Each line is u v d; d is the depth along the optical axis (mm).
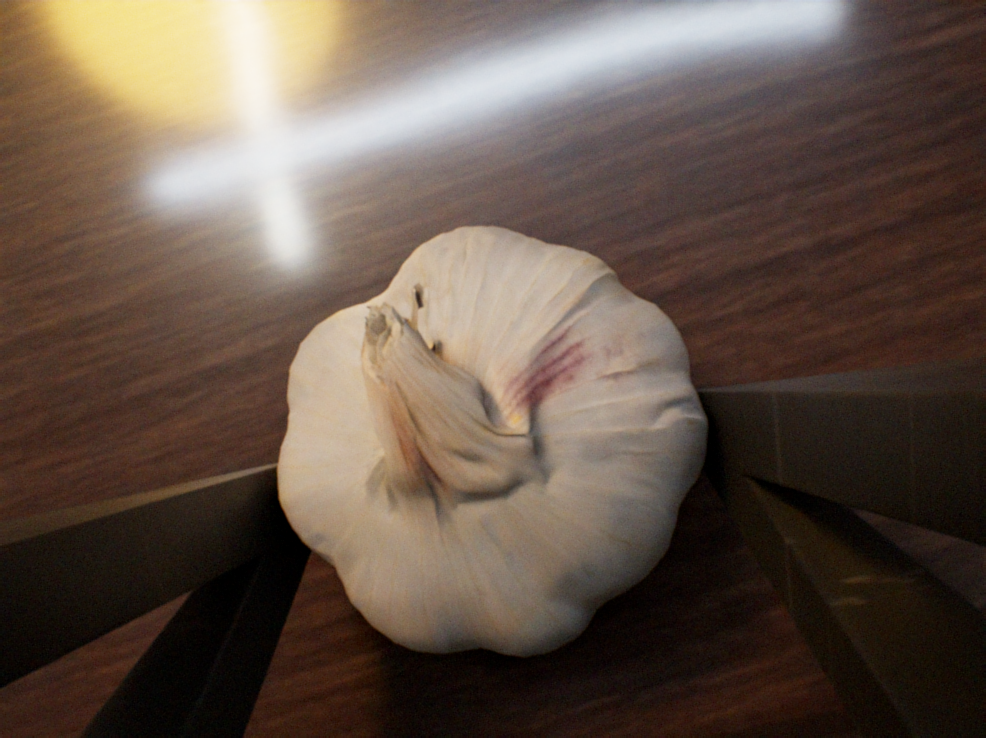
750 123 122
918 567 79
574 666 122
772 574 92
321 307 128
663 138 123
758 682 119
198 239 130
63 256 132
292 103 129
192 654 87
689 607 120
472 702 123
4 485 132
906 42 120
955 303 118
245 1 131
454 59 127
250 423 128
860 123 120
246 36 131
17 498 132
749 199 121
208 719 82
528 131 125
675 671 120
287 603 103
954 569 117
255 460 128
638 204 123
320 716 125
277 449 128
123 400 130
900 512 60
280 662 126
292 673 126
